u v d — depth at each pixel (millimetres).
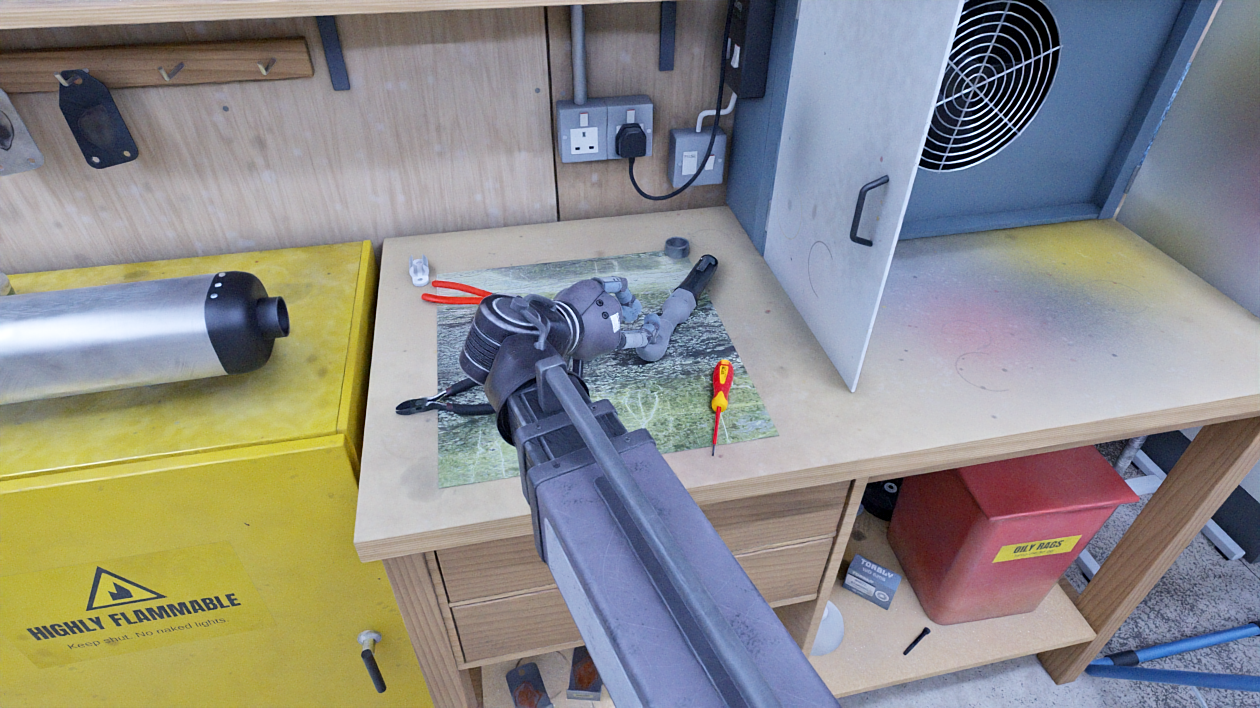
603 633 424
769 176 1073
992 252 1170
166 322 783
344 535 928
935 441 842
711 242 1183
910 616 1423
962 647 1374
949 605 1355
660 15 1069
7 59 912
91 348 772
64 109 927
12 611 885
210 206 1103
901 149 725
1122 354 972
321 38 985
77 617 916
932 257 1156
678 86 1143
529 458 527
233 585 942
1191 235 1117
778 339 987
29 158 1007
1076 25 1059
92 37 934
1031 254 1167
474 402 881
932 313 1038
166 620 957
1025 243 1194
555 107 1122
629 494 448
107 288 815
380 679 1088
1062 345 985
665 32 1078
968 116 1161
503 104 1101
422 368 930
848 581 1450
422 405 862
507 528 762
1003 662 1568
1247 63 1005
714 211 1264
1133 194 1209
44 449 815
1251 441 1055
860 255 834
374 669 1065
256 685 1095
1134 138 1165
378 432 842
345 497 886
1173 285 1103
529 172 1180
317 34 988
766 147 1071
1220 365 957
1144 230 1197
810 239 961
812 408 883
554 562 502
